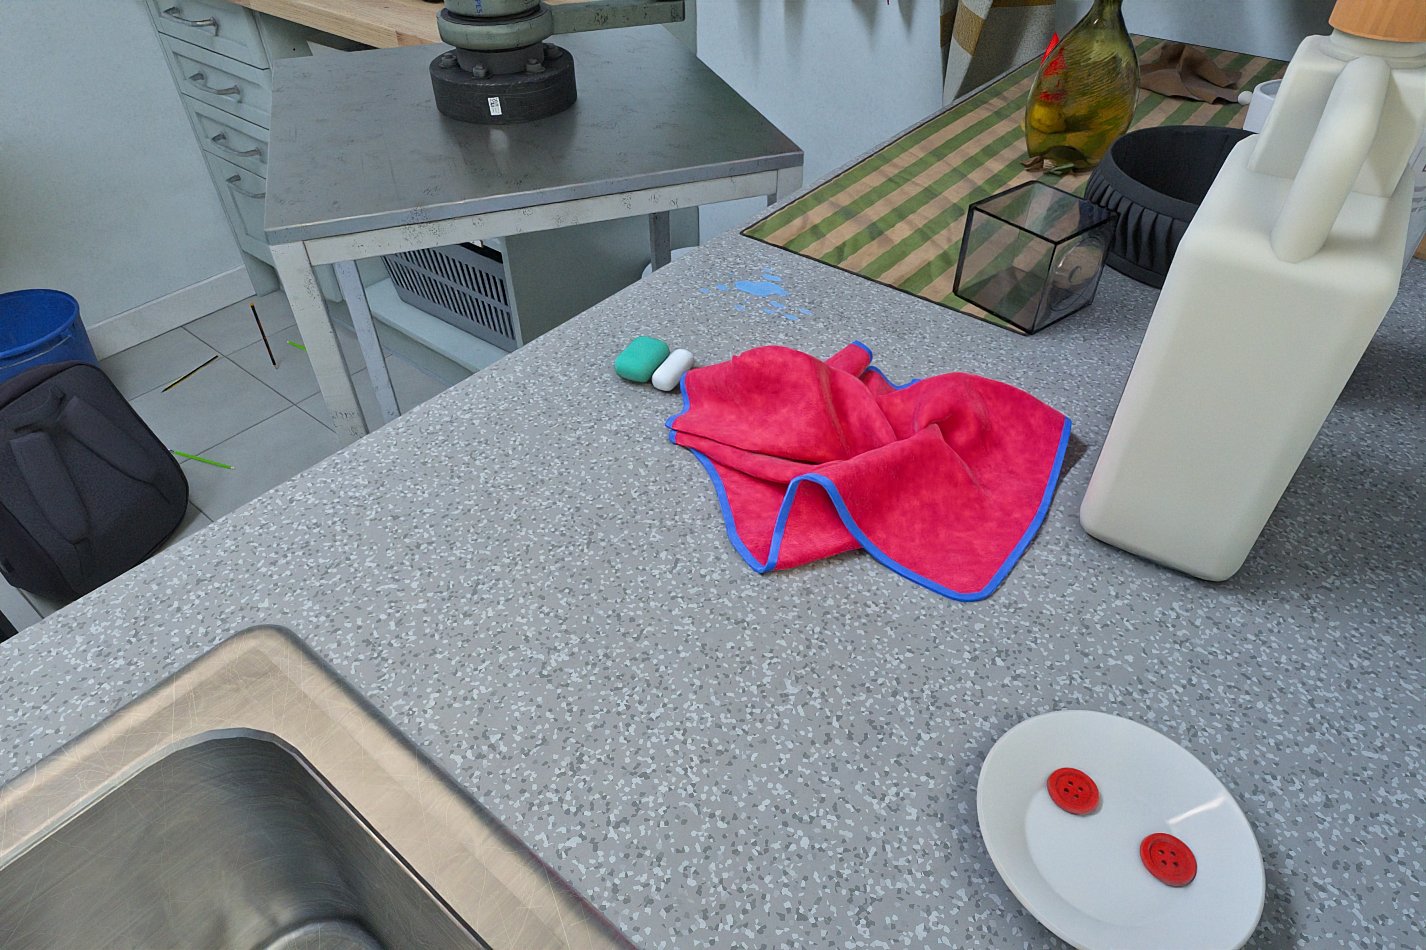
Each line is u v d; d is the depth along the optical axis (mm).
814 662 446
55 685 439
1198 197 830
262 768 432
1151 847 363
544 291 1723
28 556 1523
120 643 458
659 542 510
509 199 884
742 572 492
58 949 405
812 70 1631
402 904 407
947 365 642
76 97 2016
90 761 405
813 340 668
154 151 2185
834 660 447
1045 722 392
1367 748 408
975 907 355
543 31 1008
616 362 622
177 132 2207
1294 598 475
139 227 2230
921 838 377
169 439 2039
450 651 453
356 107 1071
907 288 724
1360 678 436
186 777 422
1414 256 759
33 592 1612
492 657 450
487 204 880
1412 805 387
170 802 422
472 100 1008
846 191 866
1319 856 370
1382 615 466
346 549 508
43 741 415
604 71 1167
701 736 415
